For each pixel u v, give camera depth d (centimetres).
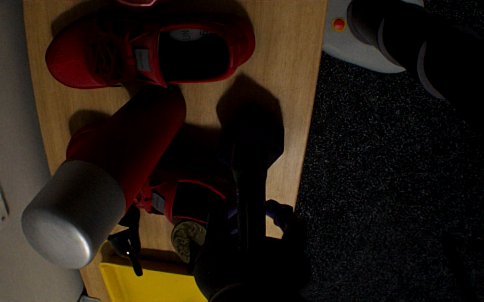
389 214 169.9
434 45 48.3
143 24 32.8
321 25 36.7
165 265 57.5
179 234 50.4
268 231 52.5
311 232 181.3
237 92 42.0
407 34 57.4
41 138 51.3
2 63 39.3
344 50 108.0
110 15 36.5
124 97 44.0
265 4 36.3
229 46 31.0
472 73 36.5
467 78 37.4
